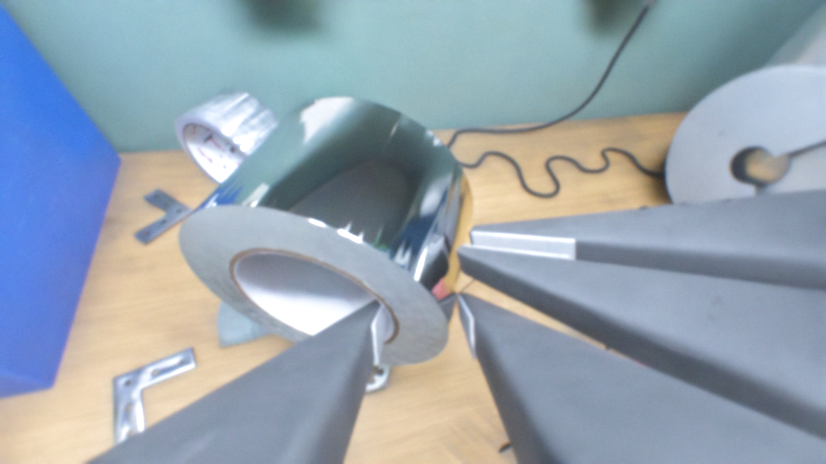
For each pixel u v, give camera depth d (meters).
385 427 0.282
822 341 0.069
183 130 0.354
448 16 0.412
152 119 0.424
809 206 0.098
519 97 0.538
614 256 0.115
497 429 0.289
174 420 0.061
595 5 0.447
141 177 0.418
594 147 0.552
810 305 0.076
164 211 0.389
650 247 0.107
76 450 0.253
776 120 0.324
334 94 0.457
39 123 0.309
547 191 0.477
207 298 0.333
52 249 0.298
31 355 0.261
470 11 0.414
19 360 0.250
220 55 0.385
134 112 0.412
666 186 0.510
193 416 0.061
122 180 0.412
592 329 0.099
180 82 0.397
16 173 0.276
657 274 0.095
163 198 0.397
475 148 0.519
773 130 0.327
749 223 0.100
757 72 0.334
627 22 0.479
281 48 0.395
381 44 0.419
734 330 0.076
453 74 0.477
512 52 0.472
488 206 0.447
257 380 0.075
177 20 0.349
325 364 0.082
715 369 0.075
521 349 0.082
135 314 0.317
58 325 0.290
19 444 0.251
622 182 0.505
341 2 0.373
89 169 0.367
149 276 0.341
